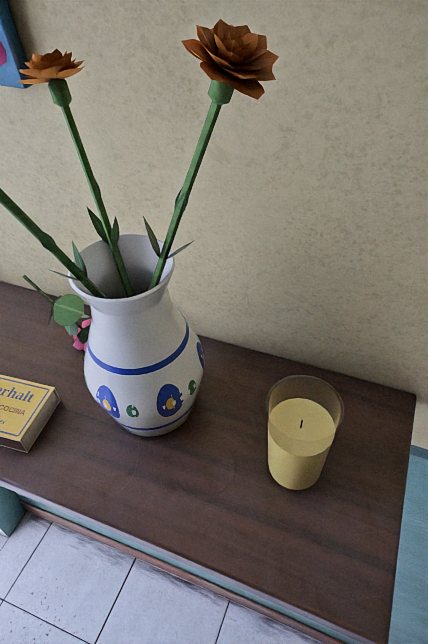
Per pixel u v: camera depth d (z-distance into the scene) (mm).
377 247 397
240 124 368
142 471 451
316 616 367
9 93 433
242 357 543
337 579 381
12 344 573
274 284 471
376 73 309
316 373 523
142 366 392
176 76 361
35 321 599
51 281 616
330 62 315
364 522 410
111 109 403
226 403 500
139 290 432
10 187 520
